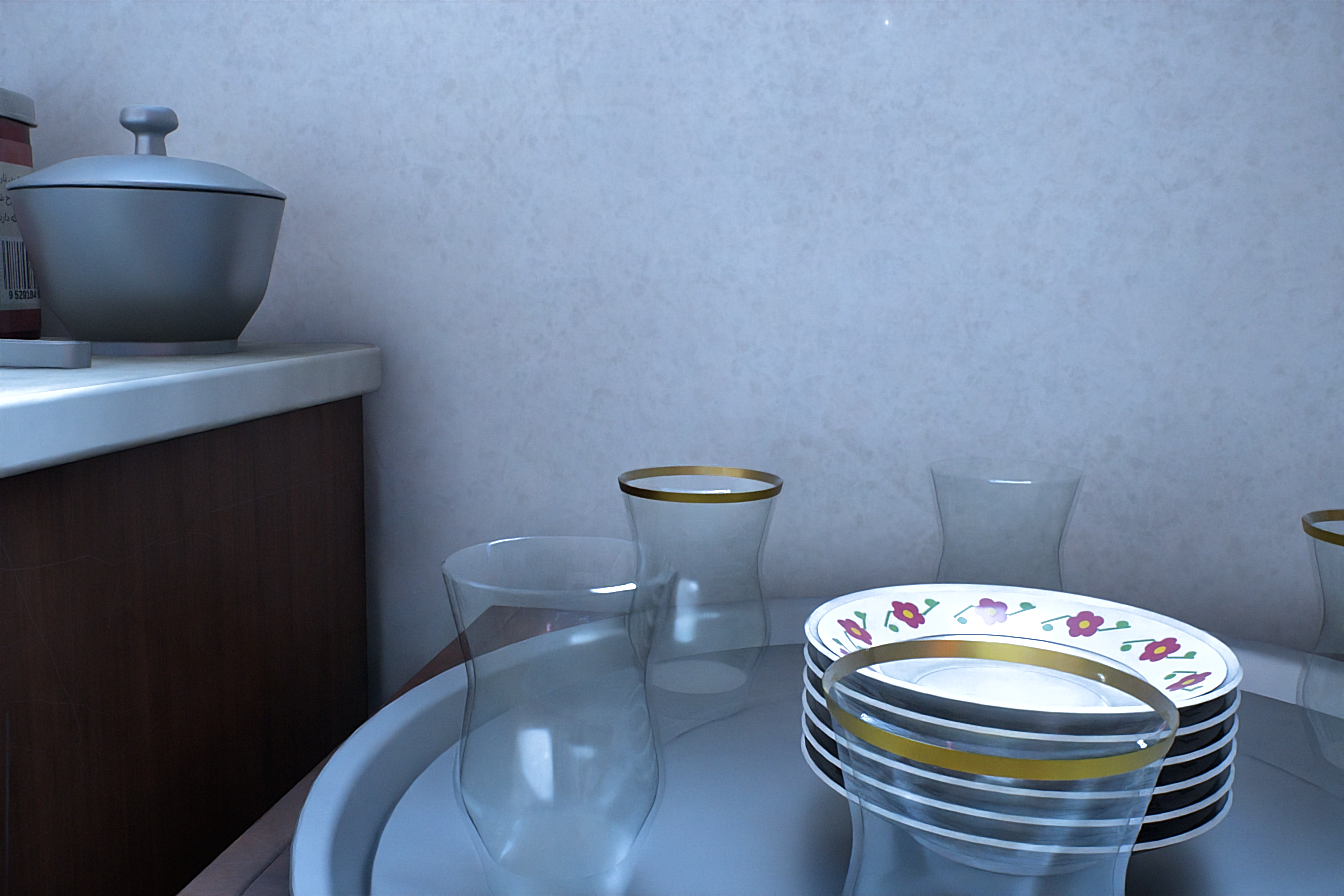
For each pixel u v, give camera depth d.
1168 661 0.312
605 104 0.529
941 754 0.170
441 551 0.569
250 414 0.419
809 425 0.534
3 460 0.295
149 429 0.357
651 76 0.524
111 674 0.359
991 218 0.510
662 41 0.522
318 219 0.557
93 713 0.351
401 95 0.543
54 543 0.330
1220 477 0.509
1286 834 0.318
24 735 0.321
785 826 0.318
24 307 0.511
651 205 0.532
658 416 0.544
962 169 0.509
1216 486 0.510
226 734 0.429
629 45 0.524
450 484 0.564
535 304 0.546
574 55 0.528
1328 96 0.483
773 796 0.337
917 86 0.508
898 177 0.514
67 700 0.338
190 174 0.428
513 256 0.545
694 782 0.346
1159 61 0.491
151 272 0.425
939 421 0.524
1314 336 0.496
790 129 0.518
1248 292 0.498
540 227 0.541
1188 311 0.502
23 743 0.320
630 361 0.543
